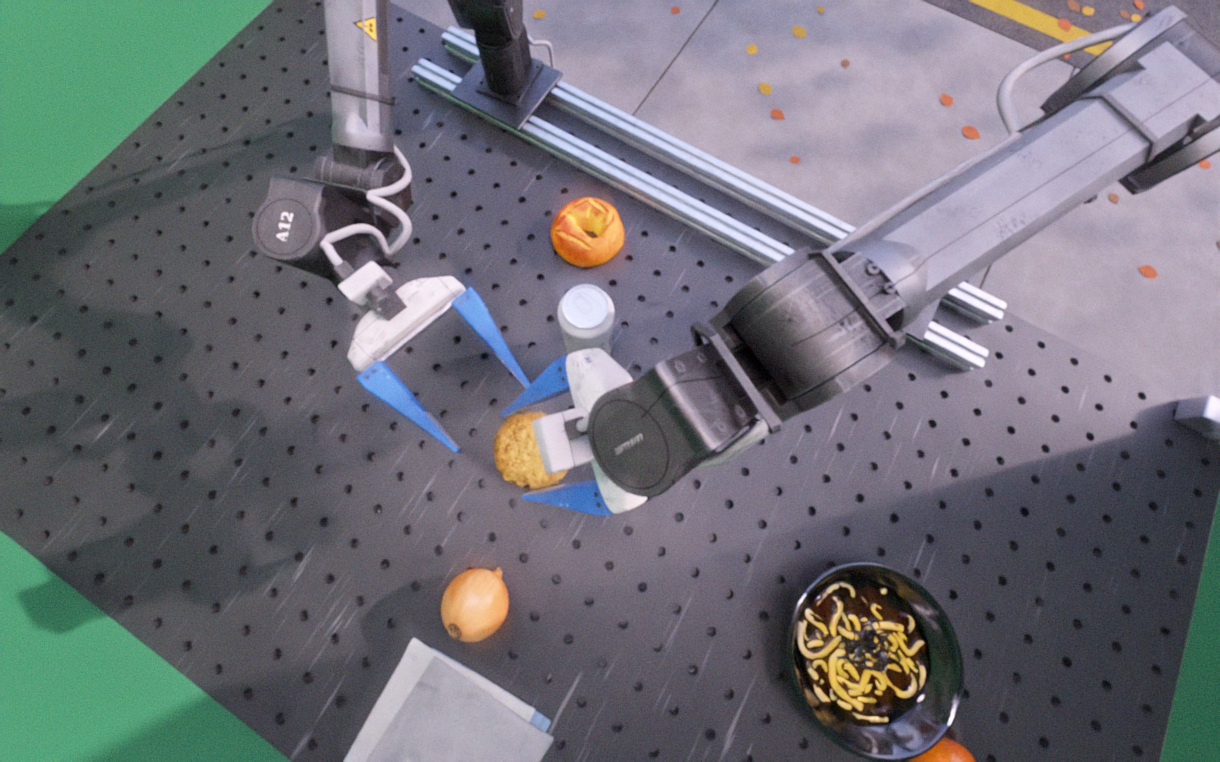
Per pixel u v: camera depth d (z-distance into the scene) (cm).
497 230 71.4
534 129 72.9
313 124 76.2
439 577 58.1
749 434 22.1
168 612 56.6
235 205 71.9
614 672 55.6
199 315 67.0
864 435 63.6
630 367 65.8
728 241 70.0
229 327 66.6
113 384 64.1
